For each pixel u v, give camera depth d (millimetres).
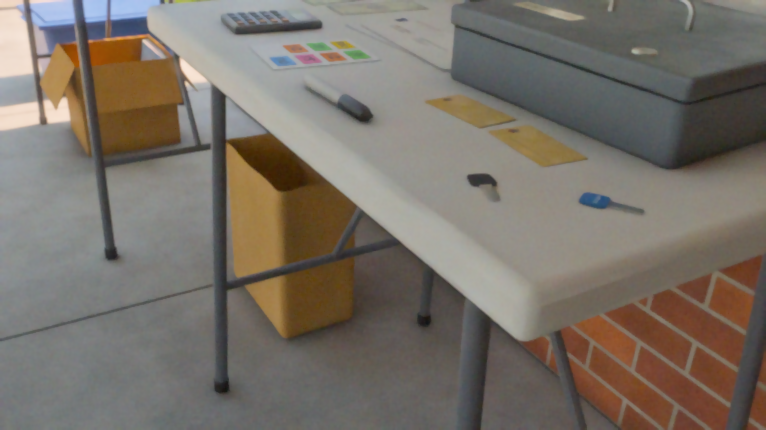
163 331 1630
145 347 1579
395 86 840
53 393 1443
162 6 1153
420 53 955
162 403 1430
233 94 883
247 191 1605
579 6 850
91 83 1710
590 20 788
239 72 870
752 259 1095
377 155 662
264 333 1637
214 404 1433
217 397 1450
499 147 689
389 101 794
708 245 557
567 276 495
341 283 1632
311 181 1744
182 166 2408
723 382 1187
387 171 632
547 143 700
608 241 537
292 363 1550
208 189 2265
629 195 607
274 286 1596
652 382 1321
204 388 1472
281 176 1795
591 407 1465
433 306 1754
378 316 1710
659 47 697
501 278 496
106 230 1852
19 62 3341
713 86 633
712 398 1213
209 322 1666
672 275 548
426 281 1616
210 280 1818
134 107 2362
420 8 1205
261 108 812
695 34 749
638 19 801
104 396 1441
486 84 822
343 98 753
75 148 2505
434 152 673
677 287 1228
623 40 716
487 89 823
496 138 709
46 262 1863
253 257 1677
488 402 1466
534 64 755
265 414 1414
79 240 1965
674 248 540
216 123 1167
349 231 1355
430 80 865
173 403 1431
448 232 546
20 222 2039
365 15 1150
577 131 734
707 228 562
